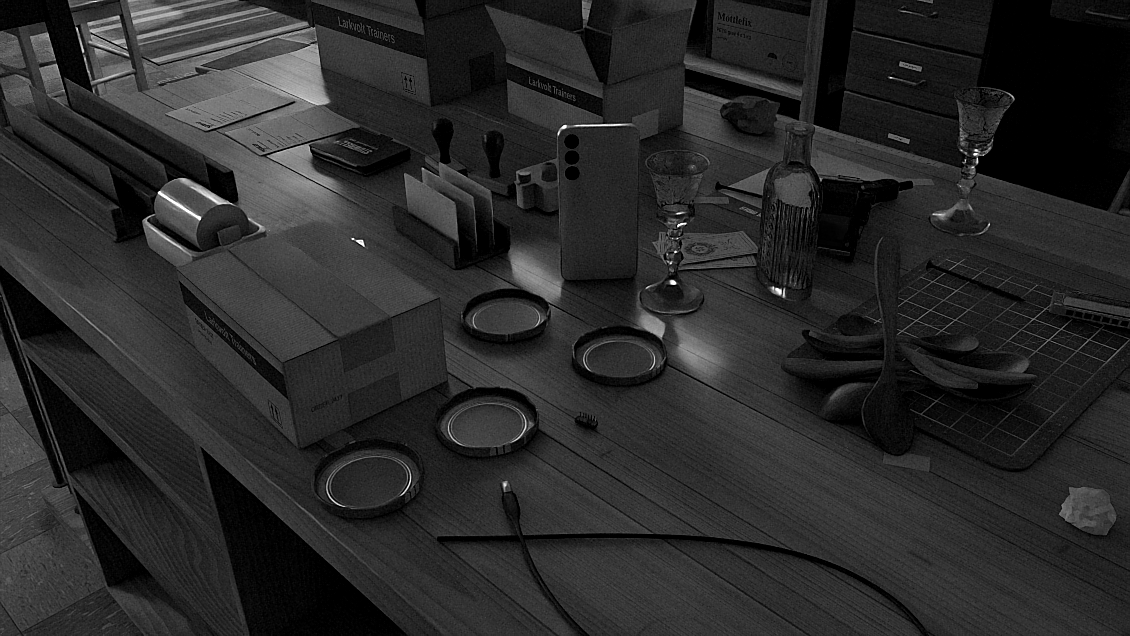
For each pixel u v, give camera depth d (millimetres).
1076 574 705
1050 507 761
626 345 951
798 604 687
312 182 1274
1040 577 703
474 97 1517
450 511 769
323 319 837
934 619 674
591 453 823
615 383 895
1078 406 856
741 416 859
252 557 1180
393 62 1505
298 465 818
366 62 1553
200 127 1432
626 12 1429
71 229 1177
